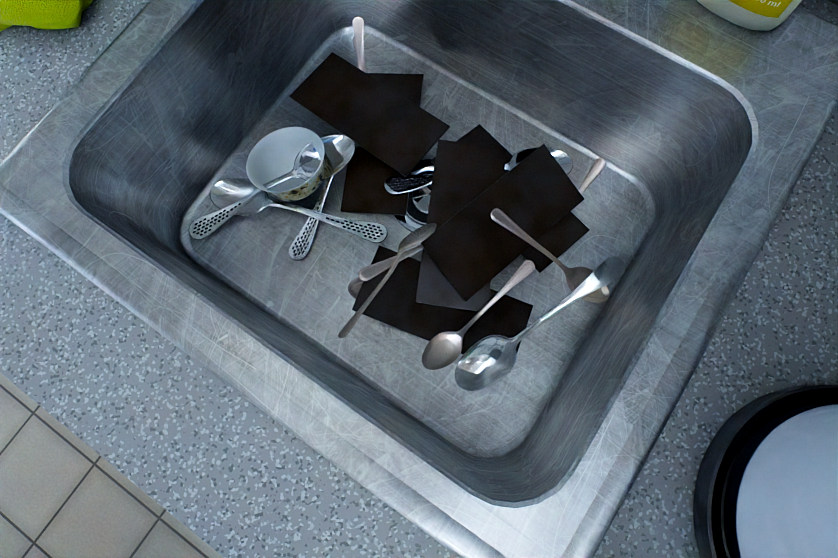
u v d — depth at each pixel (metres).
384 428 0.387
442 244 0.550
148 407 0.396
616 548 0.362
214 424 0.392
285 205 0.597
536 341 0.568
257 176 0.588
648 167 0.584
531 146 0.626
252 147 0.638
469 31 0.577
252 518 0.374
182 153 0.566
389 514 0.372
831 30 0.454
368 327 0.578
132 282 0.419
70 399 0.400
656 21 0.464
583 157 0.620
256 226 0.612
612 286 0.579
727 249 0.410
